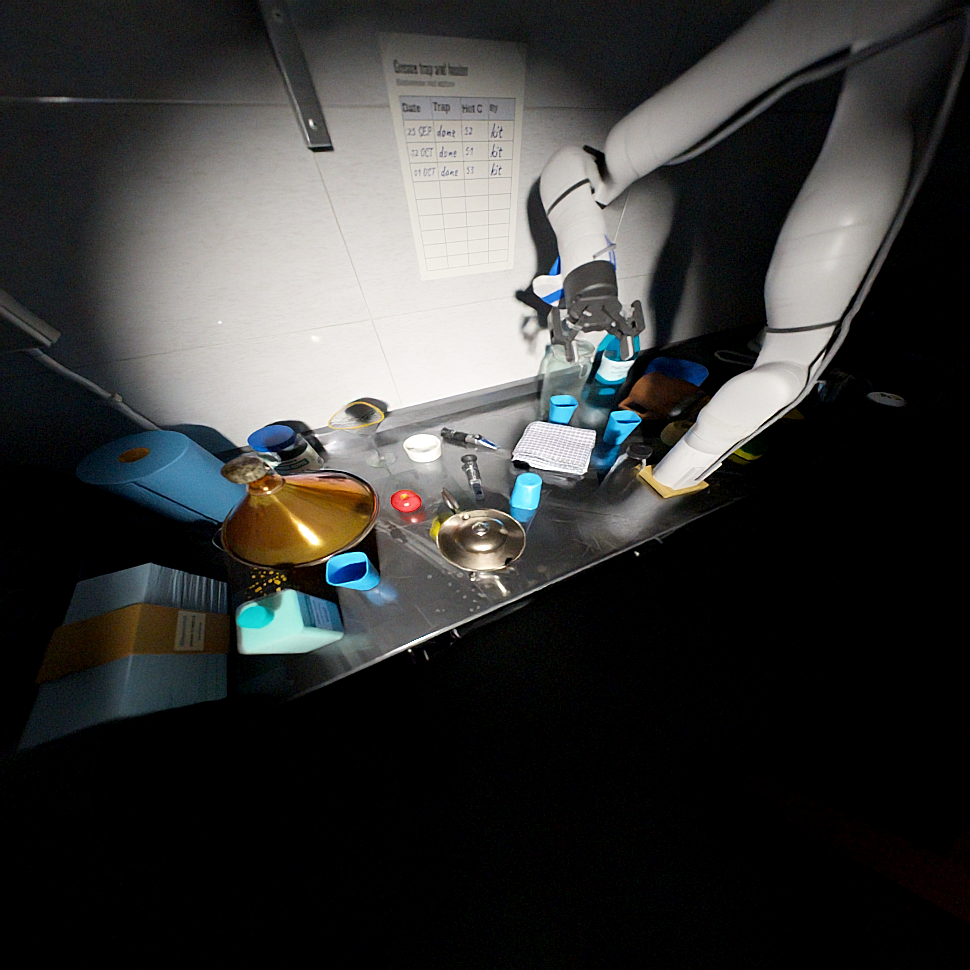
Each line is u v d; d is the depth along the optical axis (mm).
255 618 371
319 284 556
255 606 380
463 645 1242
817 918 799
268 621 380
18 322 411
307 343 631
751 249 909
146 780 988
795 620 1291
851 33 253
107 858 881
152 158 381
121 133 359
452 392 902
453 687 1147
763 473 747
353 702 1120
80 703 330
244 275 505
